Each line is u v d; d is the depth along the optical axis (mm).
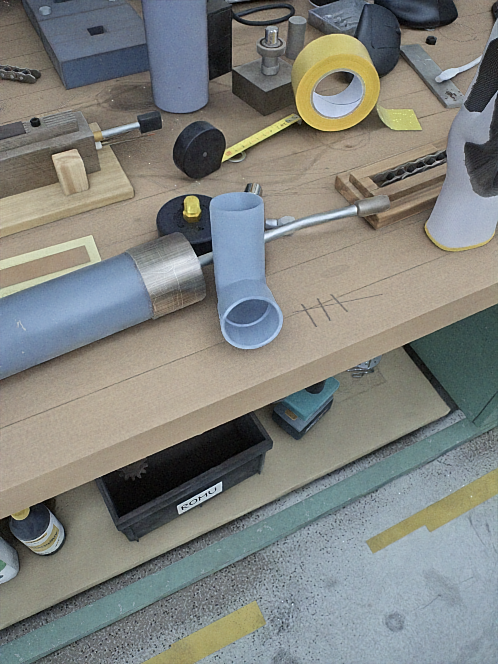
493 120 352
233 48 696
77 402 396
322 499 1068
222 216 386
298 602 1119
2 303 378
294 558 1170
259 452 966
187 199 457
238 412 431
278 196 531
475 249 496
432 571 1160
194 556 999
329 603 1119
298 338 434
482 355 1017
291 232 463
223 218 387
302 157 568
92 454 374
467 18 769
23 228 492
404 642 1079
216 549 1008
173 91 582
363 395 1180
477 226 472
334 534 1202
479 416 1094
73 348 400
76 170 489
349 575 1152
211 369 415
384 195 470
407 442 1334
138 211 514
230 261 404
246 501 1040
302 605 1116
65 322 382
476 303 488
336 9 754
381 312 451
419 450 1132
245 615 1102
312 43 547
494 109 347
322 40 542
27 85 637
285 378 423
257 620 1097
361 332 439
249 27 731
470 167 408
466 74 676
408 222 515
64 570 958
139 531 964
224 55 639
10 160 477
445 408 1166
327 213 466
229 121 602
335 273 475
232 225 387
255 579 1144
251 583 1139
